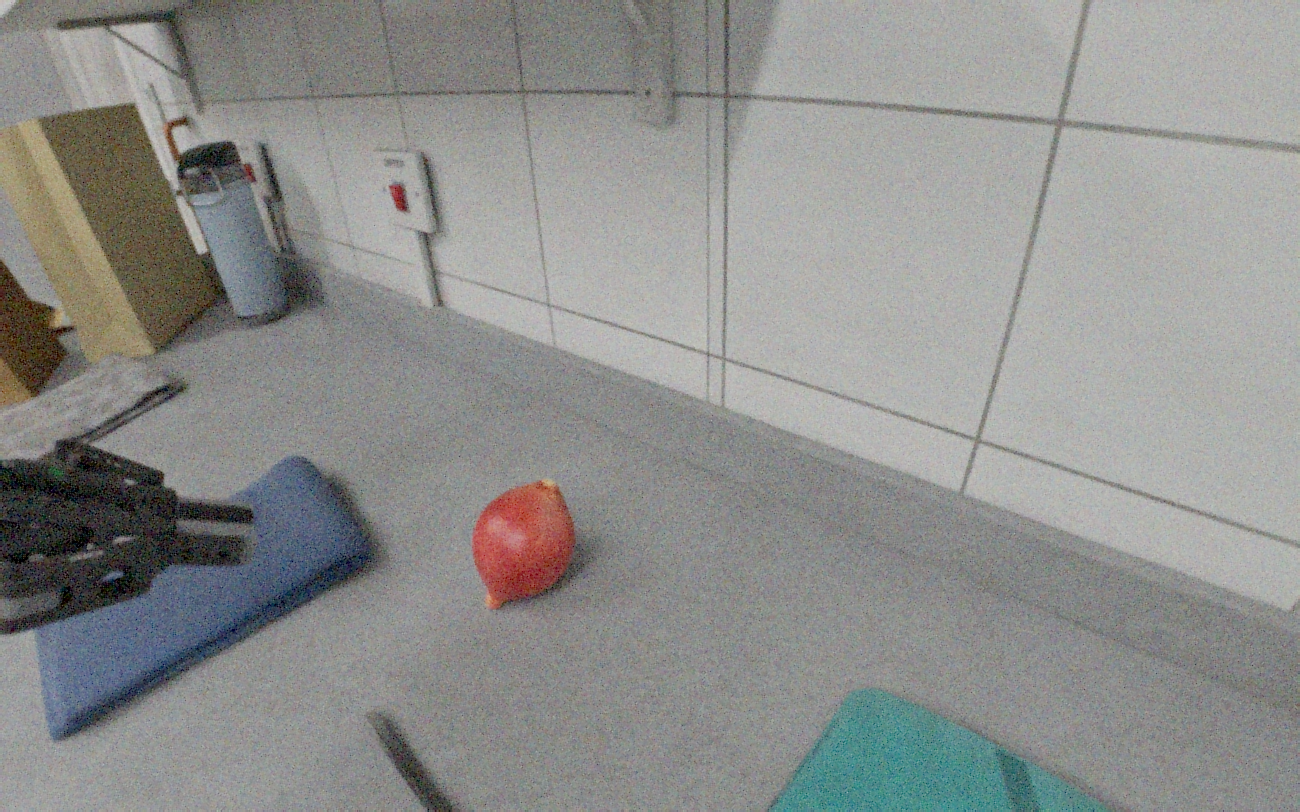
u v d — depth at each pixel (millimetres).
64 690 334
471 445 580
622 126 453
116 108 745
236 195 762
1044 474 371
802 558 444
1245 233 256
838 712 332
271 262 834
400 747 323
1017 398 362
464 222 629
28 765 313
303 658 380
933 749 295
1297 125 229
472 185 594
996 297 344
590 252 535
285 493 481
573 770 318
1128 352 311
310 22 645
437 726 341
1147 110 260
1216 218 261
